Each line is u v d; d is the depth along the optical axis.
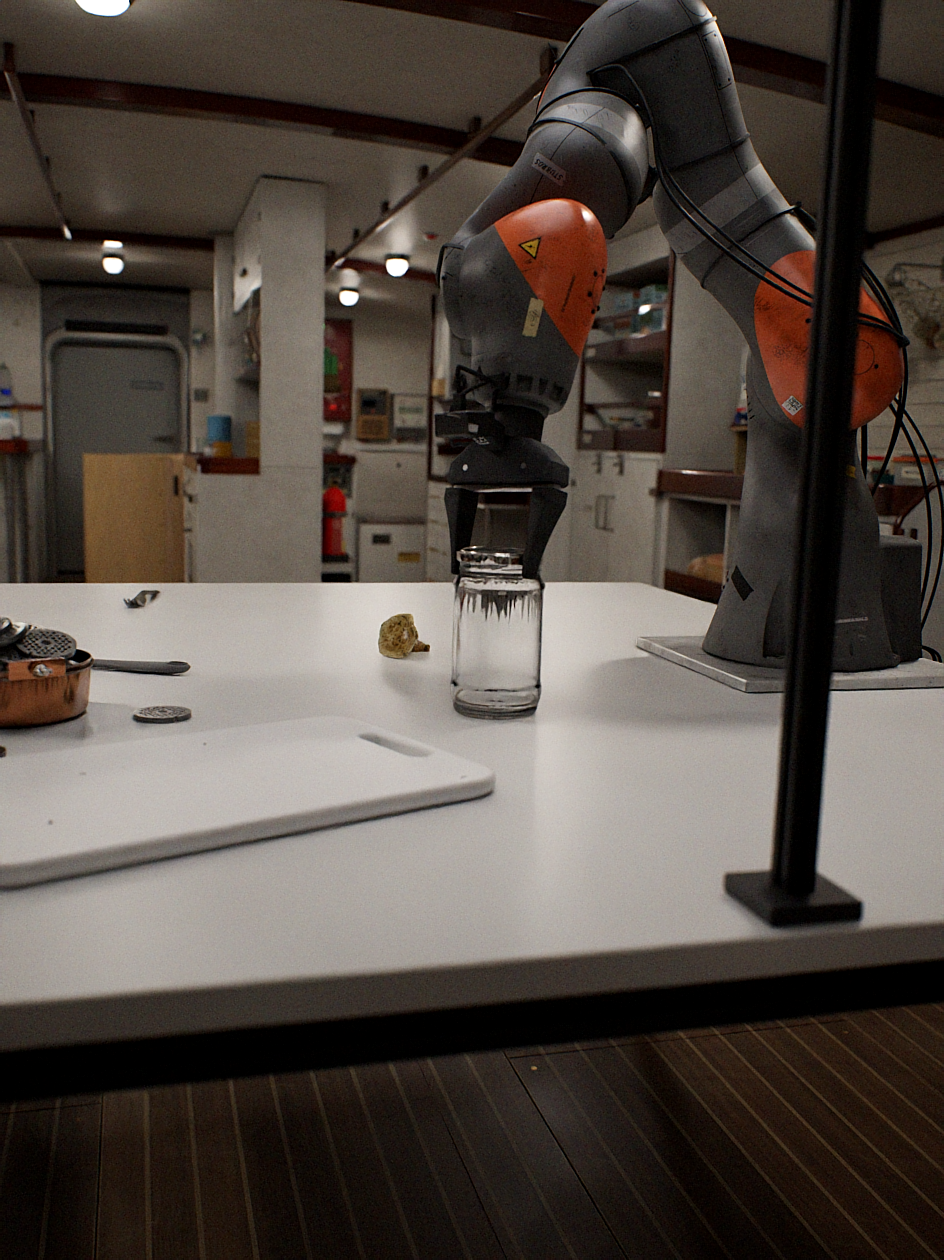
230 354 6.155
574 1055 2.040
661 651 1.563
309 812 0.825
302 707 1.211
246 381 6.145
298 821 0.819
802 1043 2.104
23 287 8.164
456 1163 1.723
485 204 1.241
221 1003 0.594
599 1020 0.664
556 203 1.157
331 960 0.624
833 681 1.374
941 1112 1.893
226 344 6.148
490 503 6.348
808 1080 1.980
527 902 0.711
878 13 0.633
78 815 0.799
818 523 0.671
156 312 8.466
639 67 1.339
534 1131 1.809
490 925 0.676
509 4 2.656
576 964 0.642
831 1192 1.679
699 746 1.099
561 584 2.362
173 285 8.327
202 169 4.678
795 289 1.333
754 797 0.942
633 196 1.271
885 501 3.278
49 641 1.110
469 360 7.309
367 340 8.857
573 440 5.607
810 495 0.673
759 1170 1.726
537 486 1.159
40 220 5.900
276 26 3.019
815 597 0.678
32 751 1.013
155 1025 0.586
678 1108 1.884
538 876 0.755
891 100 2.934
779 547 1.443
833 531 0.675
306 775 0.911
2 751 0.990
